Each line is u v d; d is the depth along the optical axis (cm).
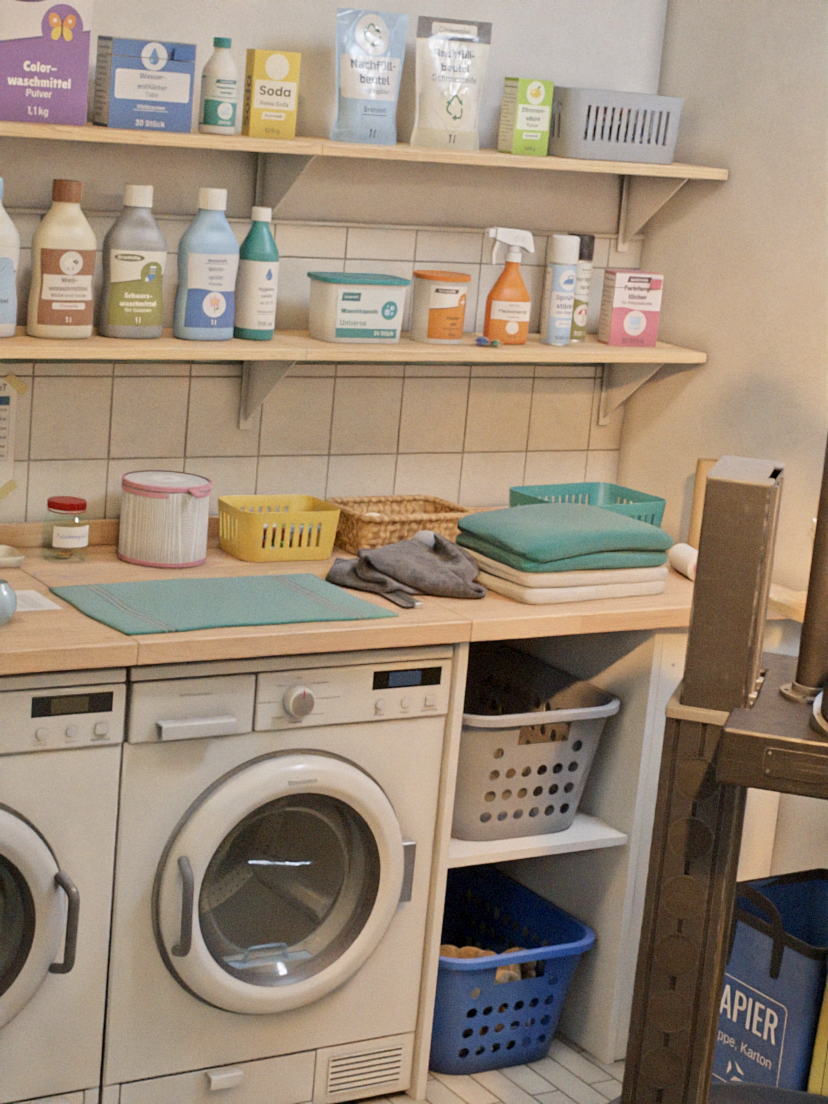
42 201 396.0
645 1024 327.1
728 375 443.6
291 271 424.1
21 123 367.3
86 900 361.9
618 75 453.0
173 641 354.5
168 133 379.1
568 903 435.9
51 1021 363.7
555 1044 434.2
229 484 427.8
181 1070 379.1
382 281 413.6
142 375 413.2
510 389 456.3
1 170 390.8
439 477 452.3
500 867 455.4
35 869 350.6
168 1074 386.5
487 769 401.8
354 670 377.8
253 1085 387.7
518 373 456.4
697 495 438.7
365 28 406.1
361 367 436.9
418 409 445.9
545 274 454.2
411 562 398.5
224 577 396.0
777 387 431.5
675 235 455.8
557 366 461.1
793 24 423.6
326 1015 392.2
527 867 447.3
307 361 430.4
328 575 399.5
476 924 455.4
